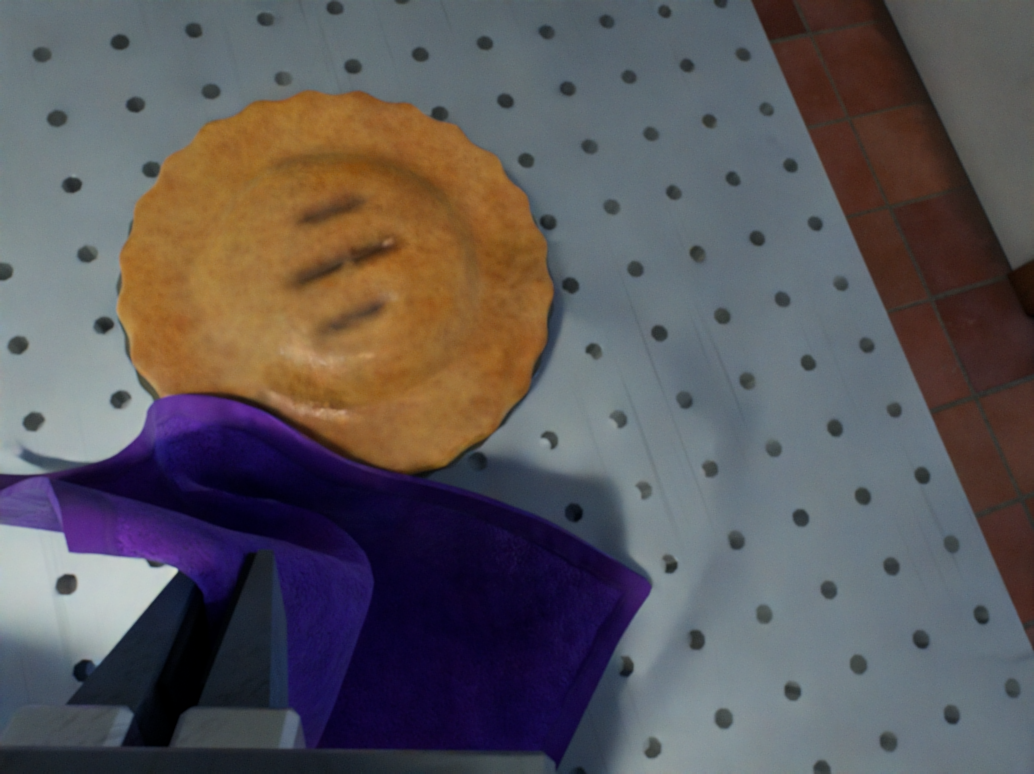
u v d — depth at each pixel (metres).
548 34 0.331
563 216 0.306
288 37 0.306
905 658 0.283
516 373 0.244
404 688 0.253
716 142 0.325
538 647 0.260
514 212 0.260
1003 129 1.212
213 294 0.233
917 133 1.301
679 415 0.293
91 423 0.260
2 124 0.280
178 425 0.220
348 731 0.247
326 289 0.231
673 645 0.272
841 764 0.271
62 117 0.288
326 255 0.235
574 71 0.323
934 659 0.285
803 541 0.288
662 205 0.314
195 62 0.297
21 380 0.260
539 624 0.260
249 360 0.231
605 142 0.317
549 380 0.288
